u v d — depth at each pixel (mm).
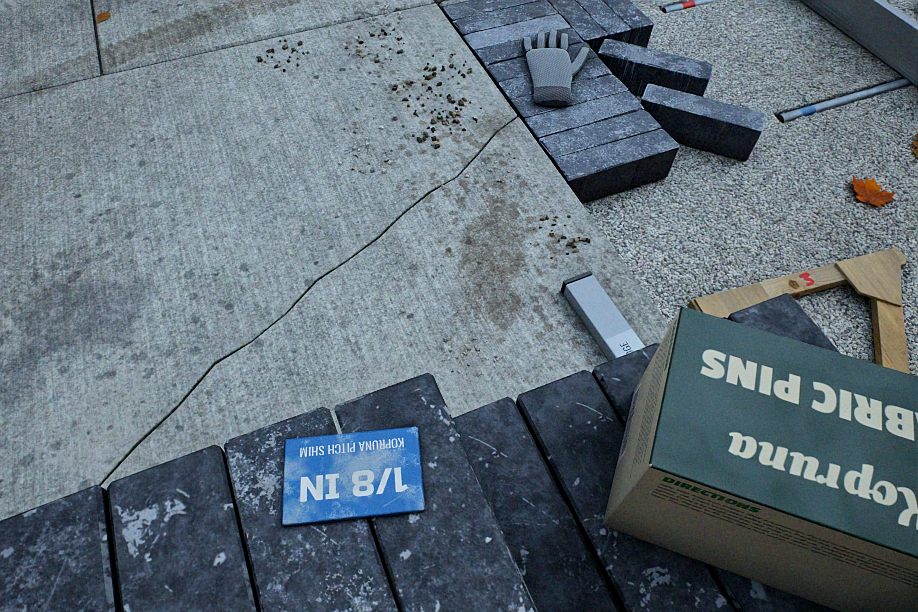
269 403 862
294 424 332
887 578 299
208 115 1207
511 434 415
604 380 439
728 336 337
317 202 1080
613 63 1347
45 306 950
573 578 365
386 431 327
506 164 1137
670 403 314
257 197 1085
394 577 289
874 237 1160
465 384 883
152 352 907
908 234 1166
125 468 807
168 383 879
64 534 298
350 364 898
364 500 306
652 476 303
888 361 982
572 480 398
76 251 1012
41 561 291
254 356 904
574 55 1330
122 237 1030
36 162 1129
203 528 301
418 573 290
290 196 1087
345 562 293
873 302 1059
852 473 294
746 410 312
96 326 931
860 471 295
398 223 1053
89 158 1136
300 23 1386
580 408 427
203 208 1069
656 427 308
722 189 1226
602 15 1420
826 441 303
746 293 1047
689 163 1266
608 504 384
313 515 302
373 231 1044
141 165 1127
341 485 310
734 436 304
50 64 1294
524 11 1425
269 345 915
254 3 1431
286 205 1075
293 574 289
